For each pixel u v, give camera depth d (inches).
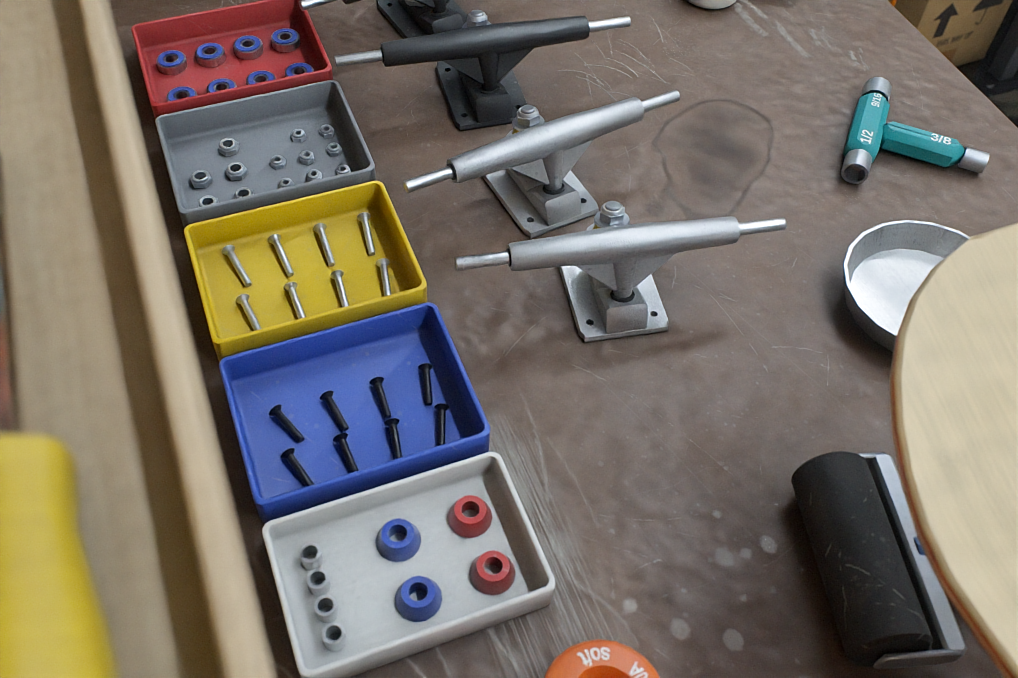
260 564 20.46
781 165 28.33
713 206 27.23
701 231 23.34
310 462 21.77
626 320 23.97
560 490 21.75
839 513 19.94
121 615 7.02
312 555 20.45
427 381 22.92
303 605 19.80
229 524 7.19
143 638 6.92
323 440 22.12
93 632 6.23
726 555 20.94
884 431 22.97
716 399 23.35
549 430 22.67
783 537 21.24
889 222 25.65
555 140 25.19
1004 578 14.46
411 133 28.61
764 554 20.99
